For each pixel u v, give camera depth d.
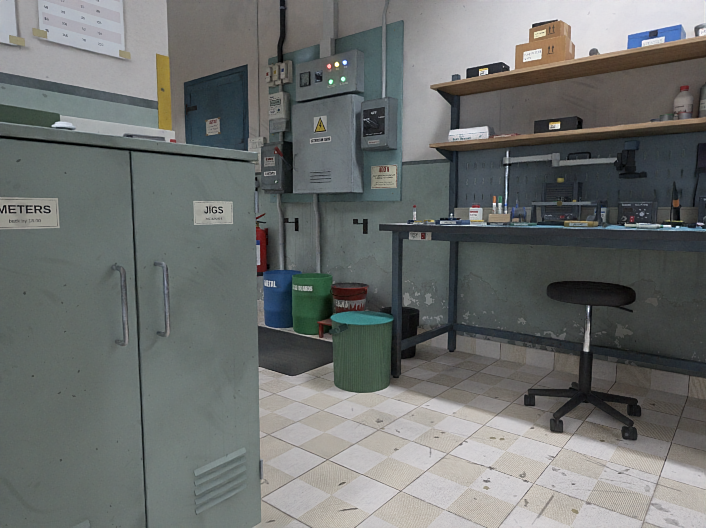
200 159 1.034
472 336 2.997
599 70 2.371
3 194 0.767
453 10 2.908
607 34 2.413
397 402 2.233
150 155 0.948
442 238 2.318
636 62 2.243
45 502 0.844
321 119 3.402
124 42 1.361
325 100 3.369
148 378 0.976
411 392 2.356
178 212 1.002
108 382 0.914
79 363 0.872
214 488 1.119
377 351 2.341
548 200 2.444
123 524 0.955
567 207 2.383
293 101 3.745
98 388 0.901
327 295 3.455
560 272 2.642
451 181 2.945
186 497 1.062
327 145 3.387
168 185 0.981
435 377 2.569
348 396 2.304
